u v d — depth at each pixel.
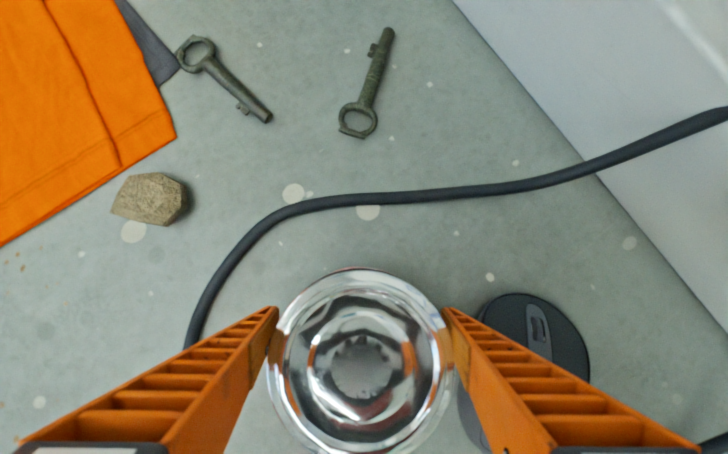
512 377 0.102
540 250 0.257
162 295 0.248
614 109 0.216
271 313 0.158
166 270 0.250
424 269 0.254
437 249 0.255
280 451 0.237
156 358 0.243
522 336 0.220
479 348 0.122
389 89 0.270
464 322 0.154
